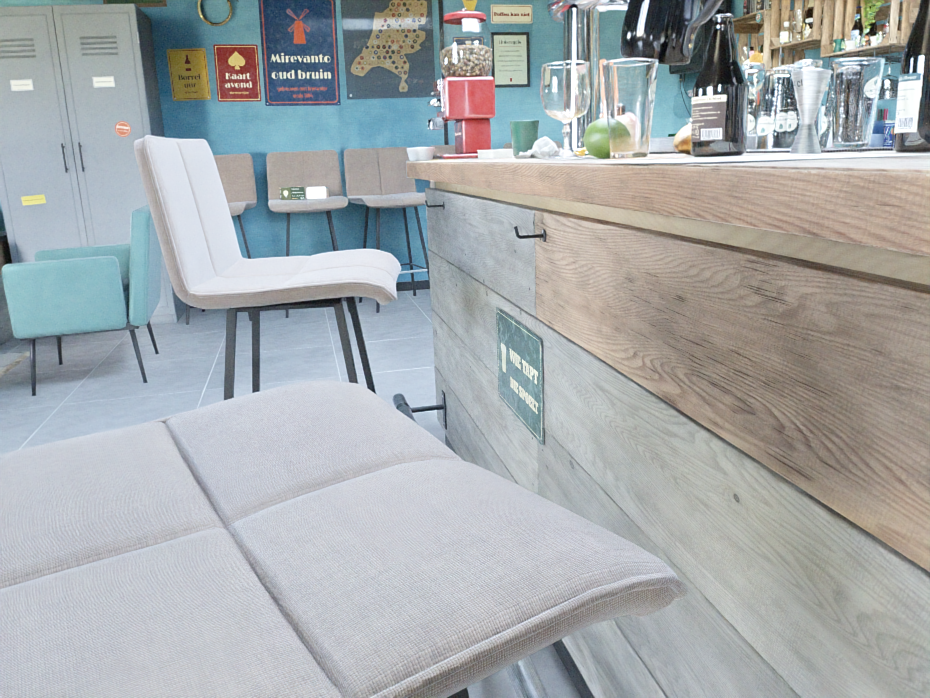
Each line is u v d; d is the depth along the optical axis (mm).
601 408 1038
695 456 788
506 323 1477
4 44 4021
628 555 444
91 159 4269
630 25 1049
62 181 4262
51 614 418
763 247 684
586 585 409
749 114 1288
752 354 670
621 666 1052
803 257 629
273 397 746
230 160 4734
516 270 1387
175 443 686
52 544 503
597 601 404
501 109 5240
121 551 503
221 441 656
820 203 488
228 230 1828
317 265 1746
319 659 377
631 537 979
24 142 4166
